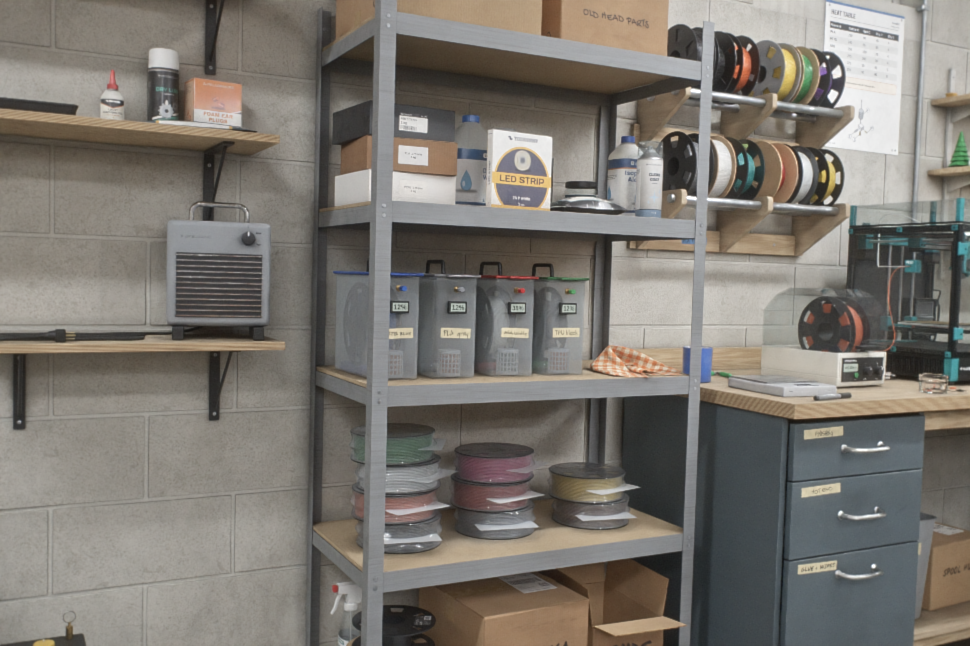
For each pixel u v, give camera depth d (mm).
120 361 2141
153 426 2182
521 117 2583
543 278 2247
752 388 2388
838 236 3176
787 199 2796
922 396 2386
